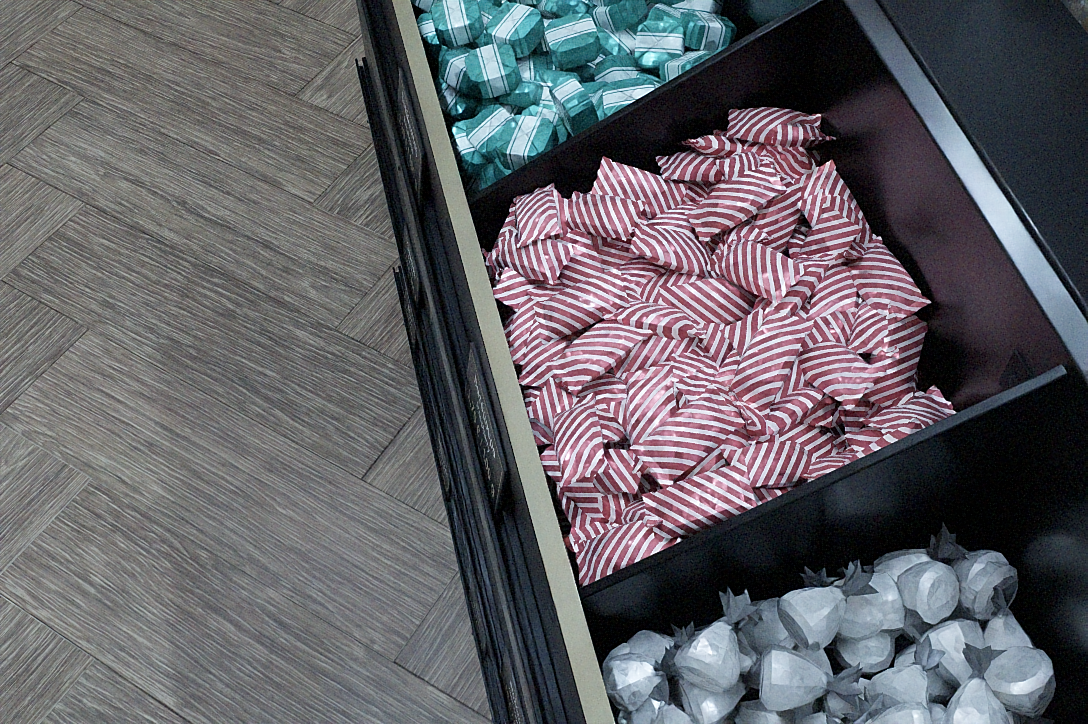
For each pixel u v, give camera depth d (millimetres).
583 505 483
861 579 437
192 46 1944
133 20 1988
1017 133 445
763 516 427
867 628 449
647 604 465
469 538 934
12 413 1516
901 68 476
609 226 531
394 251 1669
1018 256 417
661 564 438
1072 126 447
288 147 1798
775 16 585
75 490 1446
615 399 502
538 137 578
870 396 476
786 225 524
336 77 1892
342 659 1312
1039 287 408
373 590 1361
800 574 461
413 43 635
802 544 455
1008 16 486
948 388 484
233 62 1918
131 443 1485
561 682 478
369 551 1391
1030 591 450
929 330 490
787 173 541
